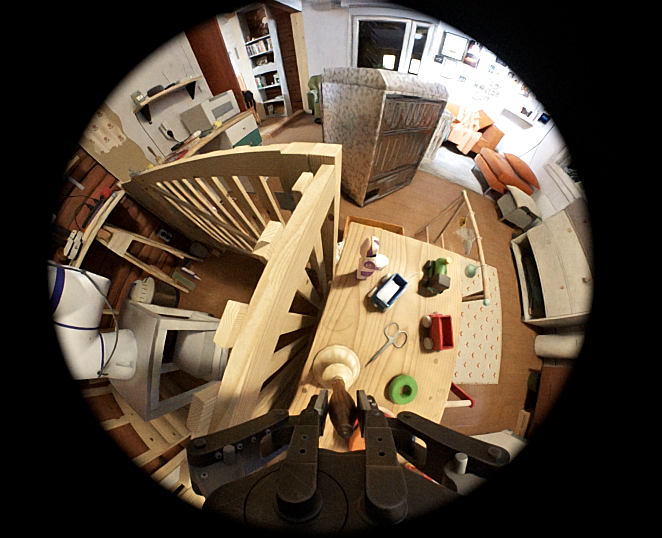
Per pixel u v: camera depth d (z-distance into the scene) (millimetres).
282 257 138
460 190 1298
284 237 146
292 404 194
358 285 268
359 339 231
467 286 883
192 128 726
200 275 1085
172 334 889
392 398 174
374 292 239
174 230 1058
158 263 969
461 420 517
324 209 207
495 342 682
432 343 196
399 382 182
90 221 306
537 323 567
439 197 1251
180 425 427
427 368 197
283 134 2060
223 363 636
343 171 1083
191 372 516
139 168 567
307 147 195
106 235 366
